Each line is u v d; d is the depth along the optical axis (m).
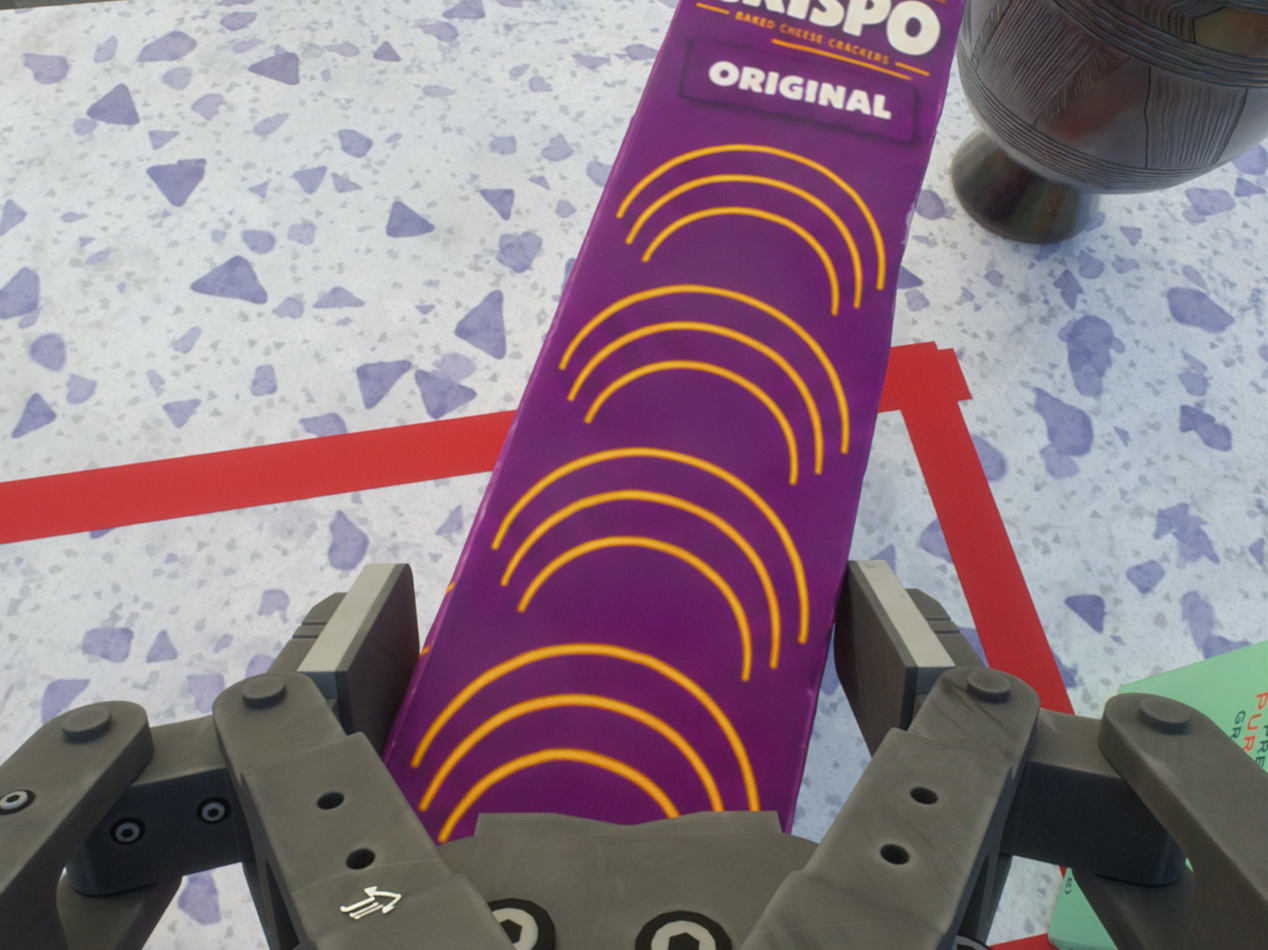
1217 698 0.243
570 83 0.398
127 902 0.103
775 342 0.161
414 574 0.305
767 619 0.141
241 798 0.095
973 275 0.369
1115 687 0.304
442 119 0.386
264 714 0.105
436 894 0.070
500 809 0.127
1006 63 0.292
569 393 0.153
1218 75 0.258
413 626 0.153
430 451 0.323
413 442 0.324
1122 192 0.317
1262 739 0.217
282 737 0.101
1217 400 0.352
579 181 0.377
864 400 0.158
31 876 0.084
